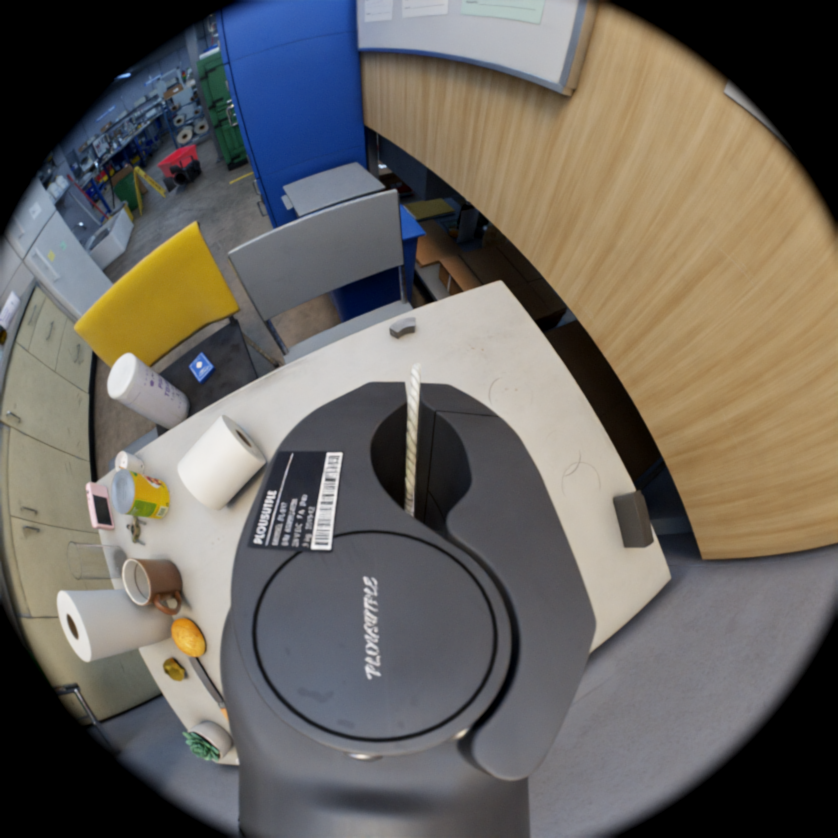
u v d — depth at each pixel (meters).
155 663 0.321
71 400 0.959
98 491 0.394
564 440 0.504
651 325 0.382
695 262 0.256
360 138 0.899
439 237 1.361
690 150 0.156
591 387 0.944
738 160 0.103
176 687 0.310
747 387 0.249
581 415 0.520
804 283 0.106
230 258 0.537
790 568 0.165
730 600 0.247
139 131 2.061
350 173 0.941
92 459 1.112
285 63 0.434
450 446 0.091
